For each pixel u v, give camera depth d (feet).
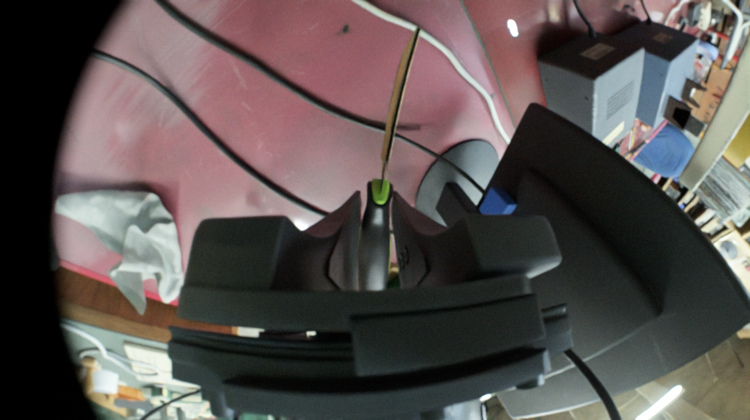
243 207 0.585
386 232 0.440
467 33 0.548
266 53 0.327
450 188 0.943
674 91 0.686
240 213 0.590
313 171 0.669
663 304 0.354
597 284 0.471
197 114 0.298
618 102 0.676
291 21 0.302
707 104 1.920
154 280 0.416
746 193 1.815
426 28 0.490
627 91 0.646
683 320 0.304
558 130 0.564
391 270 1.281
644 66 0.645
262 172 0.556
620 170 0.435
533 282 0.645
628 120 0.820
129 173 0.195
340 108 0.568
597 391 0.169
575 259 0.523
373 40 0.457
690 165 0.314
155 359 0.395
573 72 0.593
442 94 0.697
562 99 0.775
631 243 0.430
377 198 0.375
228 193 0.515
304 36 0.353
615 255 0.437
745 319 0.168
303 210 0.752
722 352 3.479
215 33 0.196
